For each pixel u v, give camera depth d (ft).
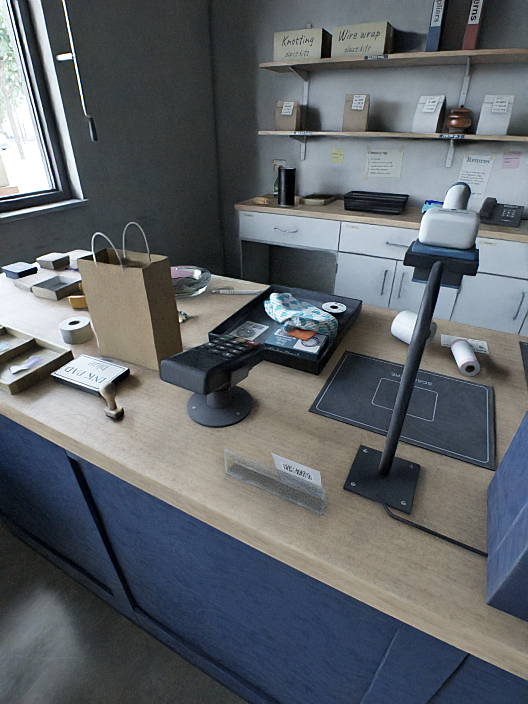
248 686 2.695
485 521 1.322
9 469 2.984
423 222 1.421
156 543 2.195
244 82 7.296
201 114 7.506
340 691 2.002
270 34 6.677
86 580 3.436
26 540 3.904
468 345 2.203
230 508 1.378
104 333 2.190
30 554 4.163
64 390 1.994
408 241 5.935
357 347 2.383
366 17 5.916
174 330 2.206
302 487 1.386
